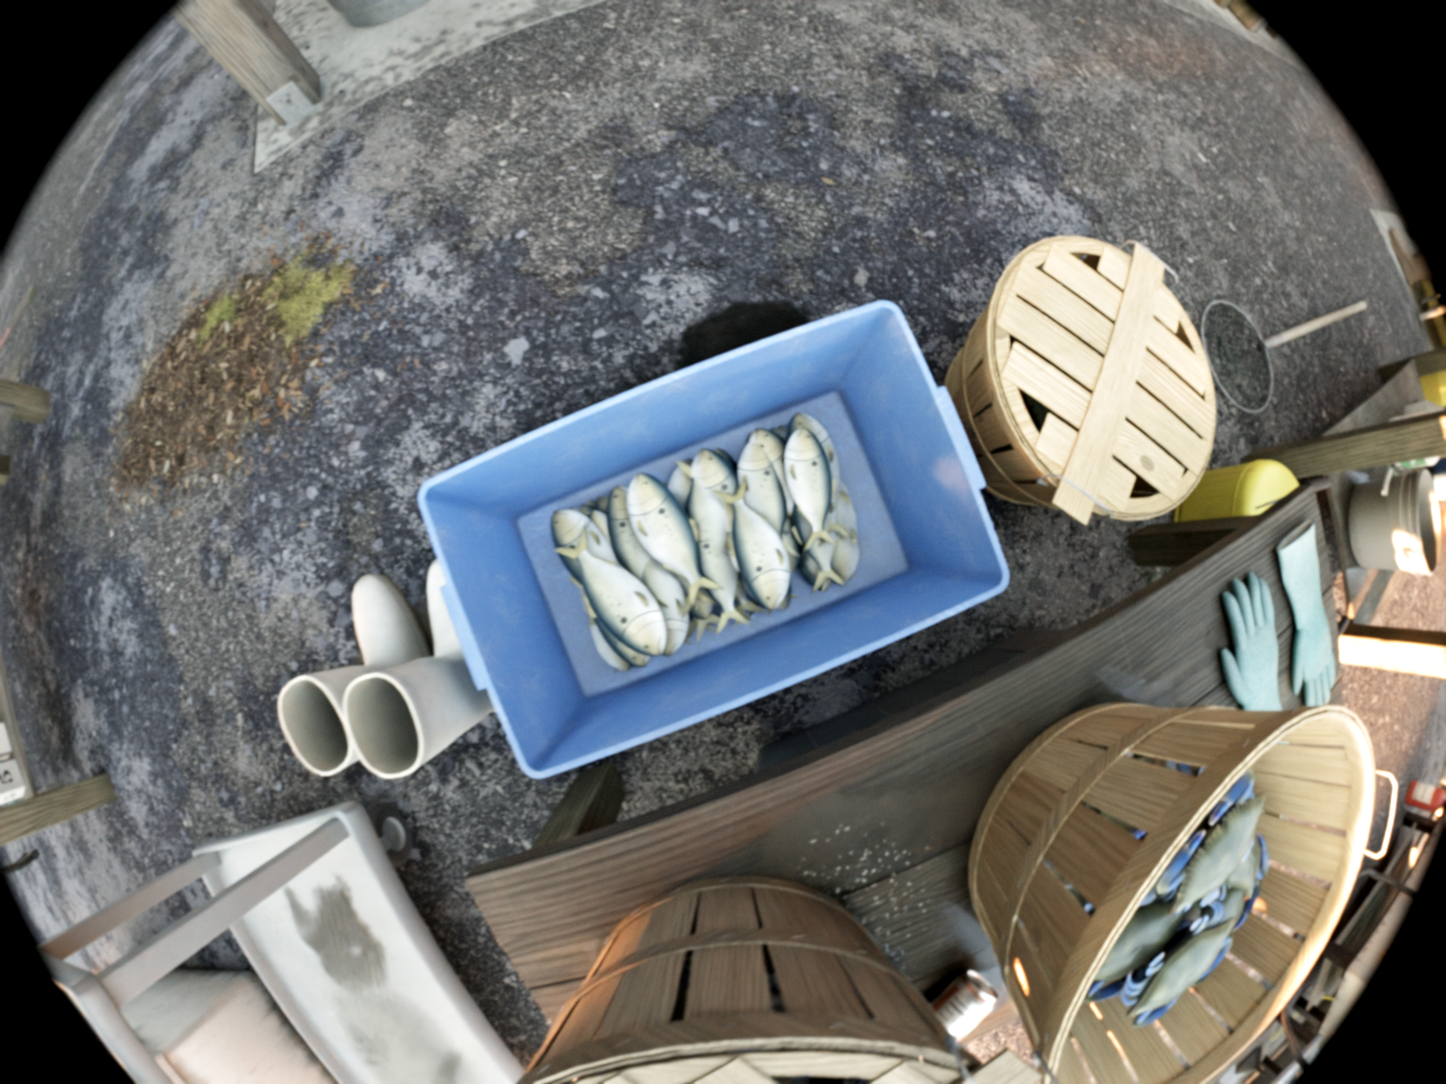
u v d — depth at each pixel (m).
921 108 1.004
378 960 0.806
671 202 1.003
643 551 0.918
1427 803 0.813
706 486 0.915
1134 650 0.579
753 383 0.822
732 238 1.002
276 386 1.002
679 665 0.987
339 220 1.003
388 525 1.000
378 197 1.003
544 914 0.578
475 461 0.710
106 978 0.233
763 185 1.003
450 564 0.720
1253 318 1.002
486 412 1.001
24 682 0.998
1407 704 0.997
